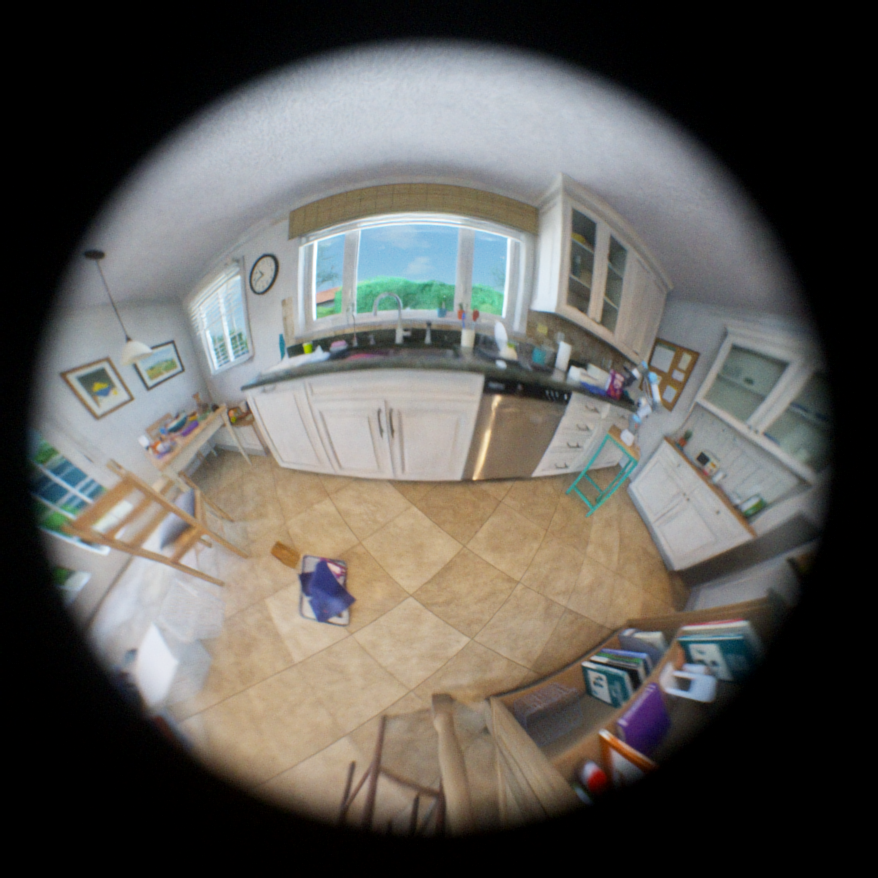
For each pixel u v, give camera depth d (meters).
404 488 1.292
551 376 0.798
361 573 0.758
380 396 0.837
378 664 0.300
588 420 0.928
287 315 0.895
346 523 1.014
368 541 0.938
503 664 0.285
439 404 0.876
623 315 0.553
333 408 0.861
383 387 0.814
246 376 1.163
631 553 0.570
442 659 0.354
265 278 0.573
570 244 0.354
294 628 0.332
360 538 0.945
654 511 0.624
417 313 1.124
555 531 0.967
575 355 1.179
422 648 0.412
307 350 1.028
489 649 0.382
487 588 0.715
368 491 1.242
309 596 0.538
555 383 0.747
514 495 1.259
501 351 0.866
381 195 0.313
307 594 0.544
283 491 1.098
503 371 0.733
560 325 1.023
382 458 1.098
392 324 1.113
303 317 0.985
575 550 0.801
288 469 1.289
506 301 1.031
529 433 0.995
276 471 1.241
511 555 0.877
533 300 0.910
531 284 0.842
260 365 1.134
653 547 0.482
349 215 0.396
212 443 1.254
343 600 0.569
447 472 1.208
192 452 0.451
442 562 0.867
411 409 0.886
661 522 0.498
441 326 1.137
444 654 0.381
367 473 1.193
